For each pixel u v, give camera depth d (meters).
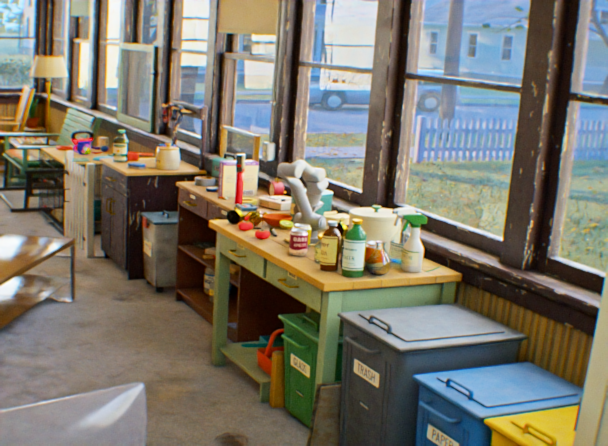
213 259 5.252
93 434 2.473
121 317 5.292
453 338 3.184
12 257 4.969
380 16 4.191
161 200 5.993
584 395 2.255
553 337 3.307
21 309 4.883
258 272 4.027
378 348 3.207
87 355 4.661
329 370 3.568
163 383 4.344
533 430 2.638
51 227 7.493
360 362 3.330
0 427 2.348
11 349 4.687
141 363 4.588
